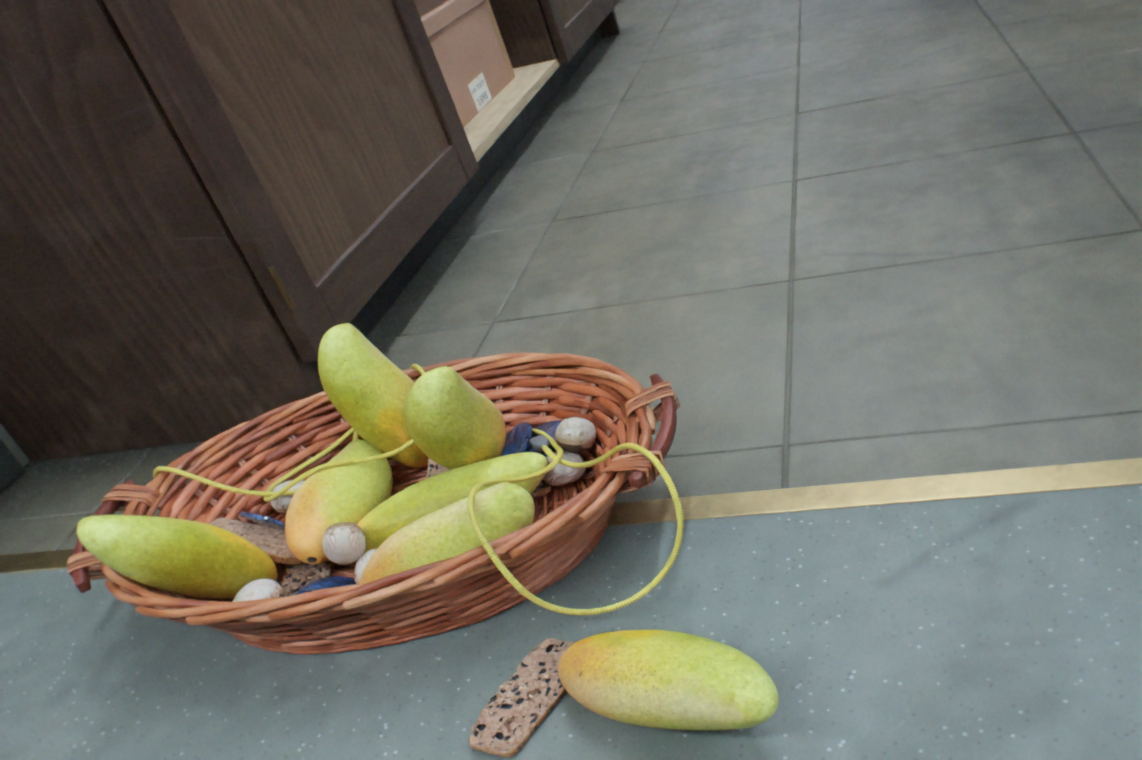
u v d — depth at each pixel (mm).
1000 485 722
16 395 1117
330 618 684
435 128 1412
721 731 593
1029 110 1396
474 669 690
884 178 1306
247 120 985
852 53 1911
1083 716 543
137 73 866
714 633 664
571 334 1123
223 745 684
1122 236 1009
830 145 1474
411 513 778
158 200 936
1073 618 603
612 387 833
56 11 843
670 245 1283
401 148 1299
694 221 1337
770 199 1340
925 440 793
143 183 928
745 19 2449
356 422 879
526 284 1287
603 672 583
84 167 928
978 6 1993
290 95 1067
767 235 1235
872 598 657
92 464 1131
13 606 907
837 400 875
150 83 872
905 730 563
